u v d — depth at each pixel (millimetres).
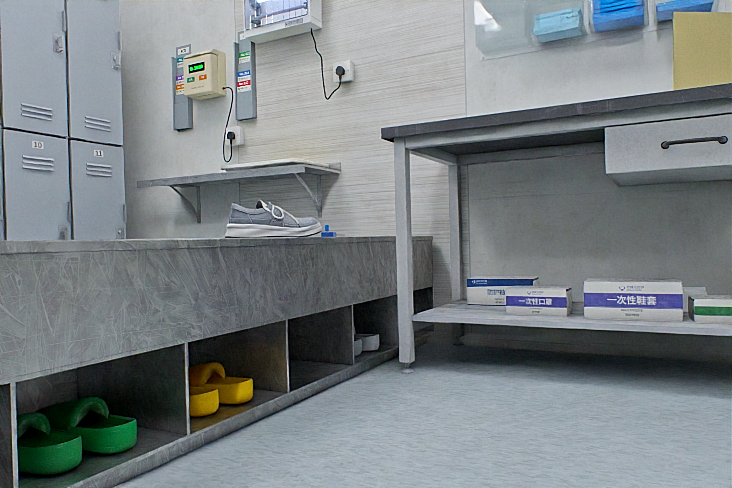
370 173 2548
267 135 2813
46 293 901
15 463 854
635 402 1470
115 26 2828
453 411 1433
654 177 1696
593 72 2104
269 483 1032
